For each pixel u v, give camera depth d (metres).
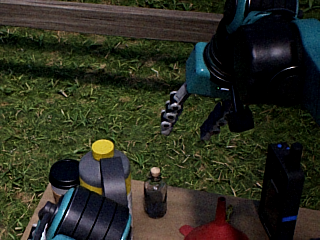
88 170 1.053
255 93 0.684
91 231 0.621
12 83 2.559
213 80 0.853
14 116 2.435
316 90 0.633
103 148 1.041
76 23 2.174
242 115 0.832
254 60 0.668
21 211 2.094
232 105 0.932
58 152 2.269
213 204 1.216
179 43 2.625
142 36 2.122
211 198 1.227
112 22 2.124
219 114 0.955
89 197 0.635
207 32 2.034
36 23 2.228
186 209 1.215
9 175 2.216
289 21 0.722
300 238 1.140
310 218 1.168
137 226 1.200
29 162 2.234
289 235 1.100
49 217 0.644
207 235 1.097
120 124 2.313
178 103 0.938
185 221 1.195
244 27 0.688
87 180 1.053
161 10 2.068
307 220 1.165
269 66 0.667
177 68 2.501
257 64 0.668
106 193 0.937
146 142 2.255
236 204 1.210
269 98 0.684
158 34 2.097
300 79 0.667
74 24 2.179
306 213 1.177
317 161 2.102
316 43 0.663
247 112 0.826
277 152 1.049
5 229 2.048
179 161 2.172
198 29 2.037
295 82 0.669
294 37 0.667
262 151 2.161
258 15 0.719
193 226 1.185
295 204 1.051
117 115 2.338
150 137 2.270
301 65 0.659
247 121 0.834
